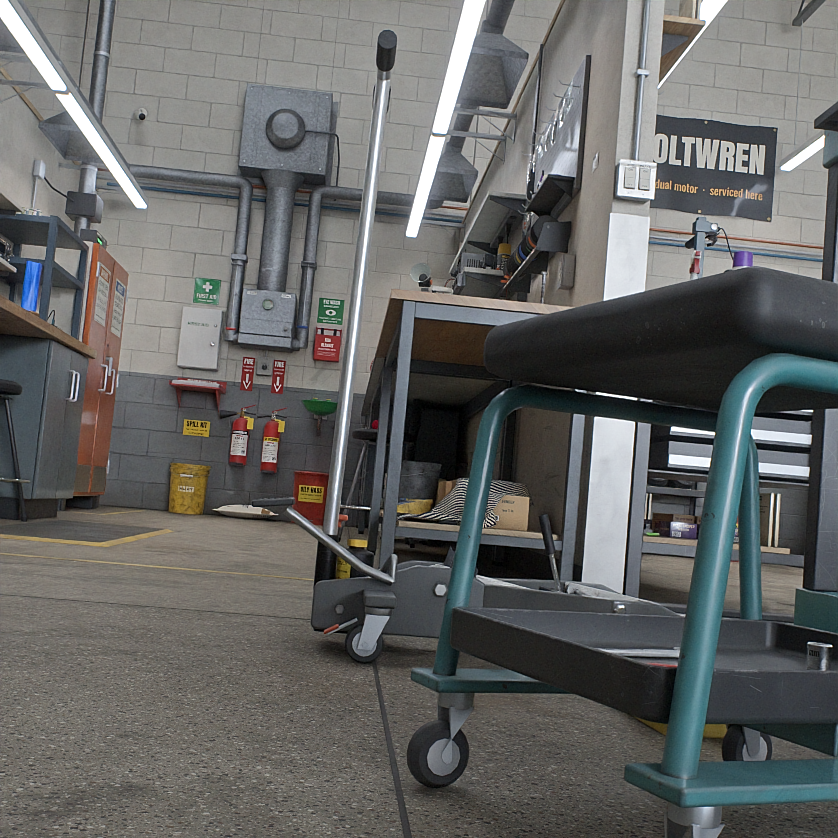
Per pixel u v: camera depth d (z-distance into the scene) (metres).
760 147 8.835
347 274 8.514
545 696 1.497
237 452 8.211
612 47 3.551
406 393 3.306
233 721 1.165
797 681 0.727
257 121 8.236
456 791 0.962
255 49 8.581
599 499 3.274
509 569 4.515
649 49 3.387
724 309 0.698
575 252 3.847
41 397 4.996
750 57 8.890
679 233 8.678
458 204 8.620
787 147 8.861
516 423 4.822
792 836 0.915
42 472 5.040
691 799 0.633
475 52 4.873
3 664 1.375
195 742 1.057
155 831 0.781
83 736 1.041
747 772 0.688
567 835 0.861
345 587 1.740
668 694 0.684
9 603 1.980
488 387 5.531
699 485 8.612
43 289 5.801
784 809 1.002
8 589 2.198
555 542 3.314
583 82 3.888
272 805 0.870
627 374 0.903
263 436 8.288
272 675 1.470
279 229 8.240
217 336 8.254
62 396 5.265
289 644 1.777
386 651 1.796
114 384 7.389
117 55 8.494
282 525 7.359
